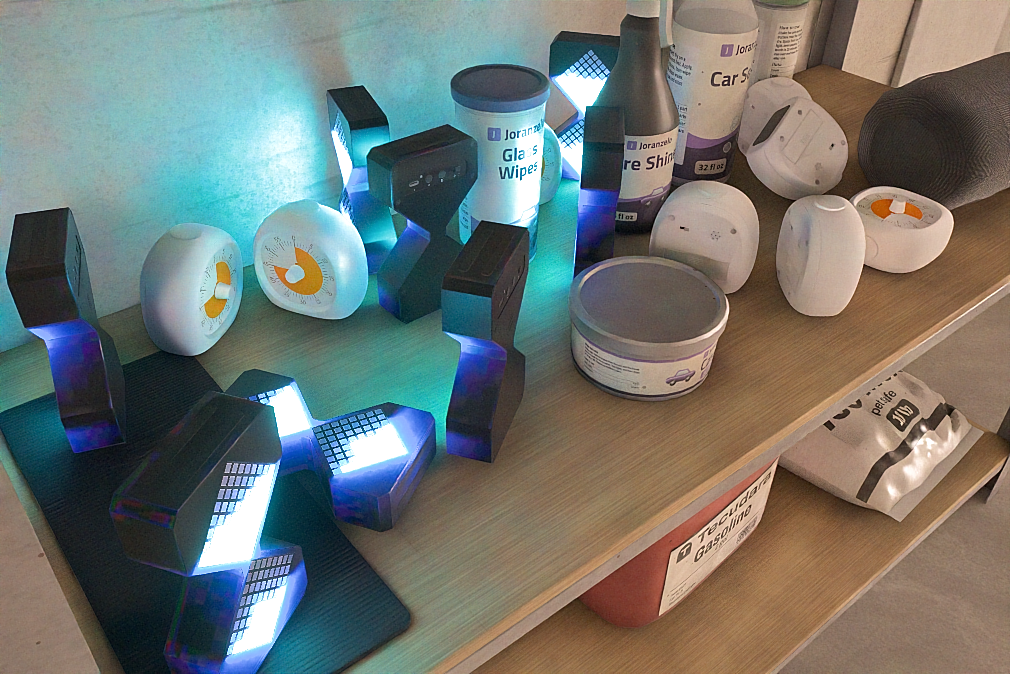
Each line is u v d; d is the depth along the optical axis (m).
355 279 0.734
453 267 0.544
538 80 0.752
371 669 0.491
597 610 1.012
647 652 0.990
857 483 1.130
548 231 0.882
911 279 0.823
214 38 0.711
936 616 1.153
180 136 0.733
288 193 0.826
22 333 0.728
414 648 0.502
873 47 1.378
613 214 0.764
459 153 0.698
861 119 1.123
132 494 0.385
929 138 0.859
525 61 0.934
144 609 0.515
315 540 0.558
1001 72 0.897
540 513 0.585
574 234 0.878
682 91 0.903
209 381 0.681
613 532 0.573
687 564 0.985
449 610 0.523
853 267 0.733
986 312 1.715
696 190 0.762
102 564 0.540
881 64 1.420
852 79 1.235
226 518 0.419
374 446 0.580
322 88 0.796
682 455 0.631
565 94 0.918
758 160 0.905
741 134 1.024
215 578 0.450
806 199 0.759
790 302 0.780
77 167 0.692
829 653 1.106
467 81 0.748
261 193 0.808
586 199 0.745
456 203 0.722
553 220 0.900
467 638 0.508
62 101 0.661
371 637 0.503
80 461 0.610
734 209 0.749
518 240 0.572
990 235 0.891
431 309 0.763
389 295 0.742
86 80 0.665
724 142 0.929
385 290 0.745
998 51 1.694
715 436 0.647
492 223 0.589
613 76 0.816
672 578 0.976
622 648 0.993
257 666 0.483
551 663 0.976
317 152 0.825
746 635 1.010
